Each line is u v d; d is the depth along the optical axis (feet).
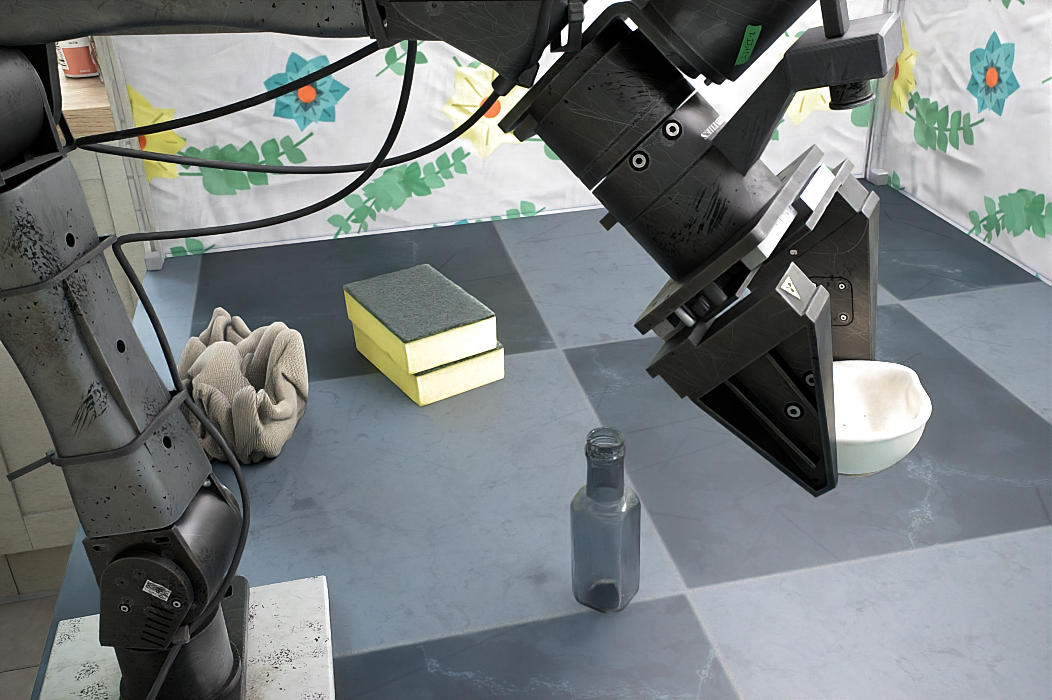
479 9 1.327
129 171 4.136
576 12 1.312
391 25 1.374
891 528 2.642
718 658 2.274
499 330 3.687
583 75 1.376
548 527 2.696
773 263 1.623
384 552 2.634
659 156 1.384
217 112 1.689
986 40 4.001
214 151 4.233
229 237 4.410
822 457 1.443
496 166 4.515
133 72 4.032
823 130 4.770
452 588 2.505
